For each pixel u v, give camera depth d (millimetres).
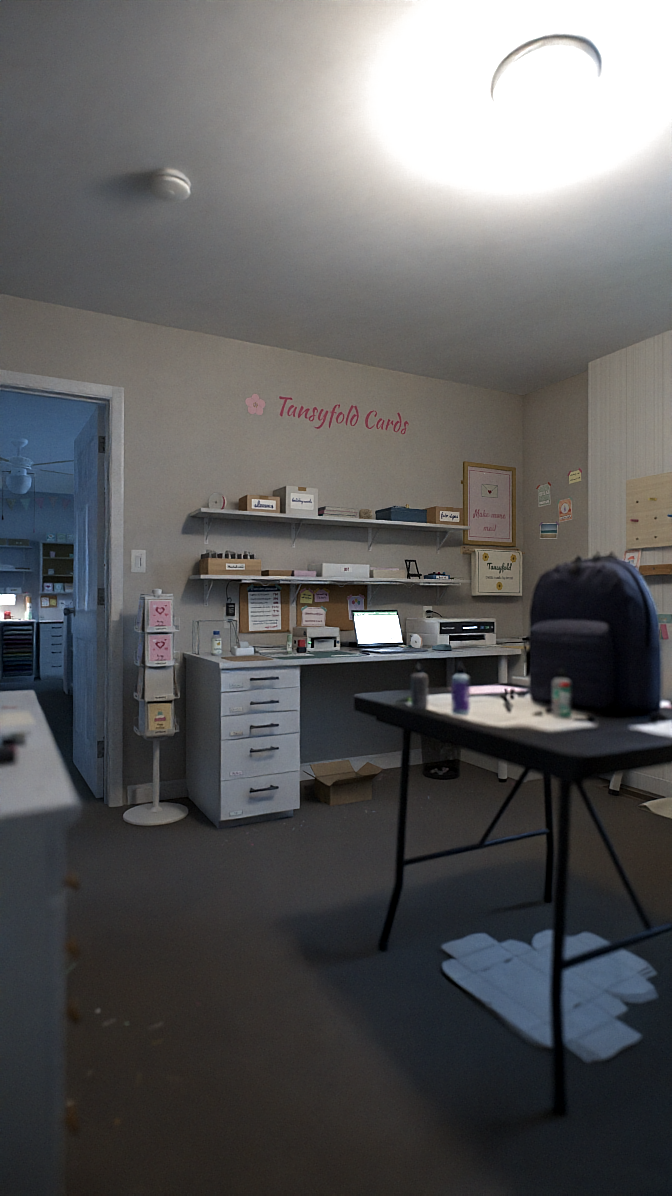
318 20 1581
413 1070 1417
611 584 1618
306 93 1810
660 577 3433
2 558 8354
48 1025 873
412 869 2472
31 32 1616
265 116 1896
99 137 1983
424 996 1682
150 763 3306
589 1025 1554
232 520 3513
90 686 3495
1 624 7848
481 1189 1132
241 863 2526
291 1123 1274
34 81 1769
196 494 3422
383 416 3960
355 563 3865
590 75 1699
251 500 3362
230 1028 1555
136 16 1571
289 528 3668
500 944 1919
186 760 3365
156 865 2505
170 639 3059
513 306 3123
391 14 1565
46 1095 871
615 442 3687
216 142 2004
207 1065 1432
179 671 3377
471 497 4259
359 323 3318
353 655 3187
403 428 4027
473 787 3552
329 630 3496
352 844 2723
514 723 1500
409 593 4042
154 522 3321
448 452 4186
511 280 2868
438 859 2568
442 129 1947
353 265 2742
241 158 2077
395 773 3835
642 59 1694
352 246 2594
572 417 4092
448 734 1538
